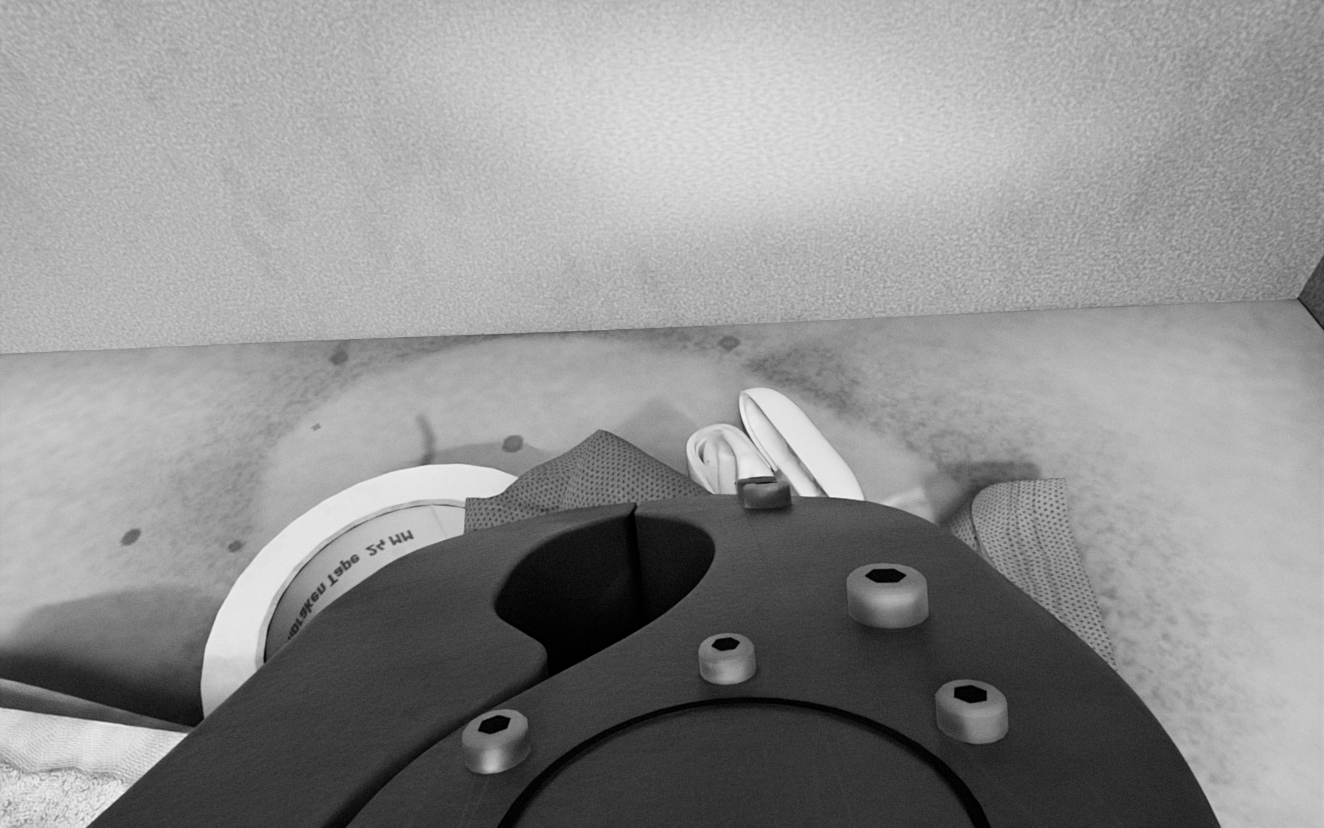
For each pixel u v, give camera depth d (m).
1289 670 0.228
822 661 0.056
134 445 0.330
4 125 0.296
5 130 0.298
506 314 0.351
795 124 0.284
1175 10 0.254
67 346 0.374
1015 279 0.329
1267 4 0.252
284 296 0.348
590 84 0.277
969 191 0.301
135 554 0.291
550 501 0.245
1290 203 0.300
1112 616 0.243
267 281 0.343
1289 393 0.297
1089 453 0.286
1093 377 0.311
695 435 0.272
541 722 0.052
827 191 0.303
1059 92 0.274
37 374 0.367
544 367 0.342
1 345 0.375
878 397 0.313
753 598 0.067
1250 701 0.223
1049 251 0.319
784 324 0.348
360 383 0.344
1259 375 0.305
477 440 0.315
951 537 0.078
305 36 0.269
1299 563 0.250
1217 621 0.239
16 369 0.370
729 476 0.225
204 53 0.274
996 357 0.323
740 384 0.325
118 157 0.303
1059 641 0.056
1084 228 0.311
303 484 0.307
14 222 0.326
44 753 0.192
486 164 0.300
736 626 0.062
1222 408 0.295
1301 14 0.254
